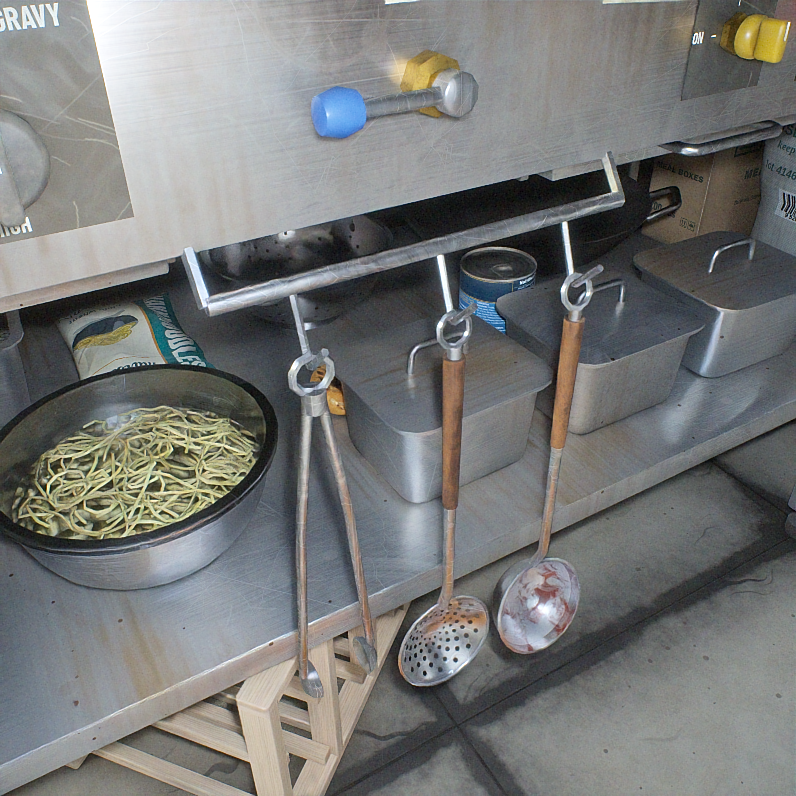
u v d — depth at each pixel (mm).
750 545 1078
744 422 817
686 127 525
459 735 853
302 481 458
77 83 325
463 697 891
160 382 742
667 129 517
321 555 671
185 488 641
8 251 345
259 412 688
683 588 1017
